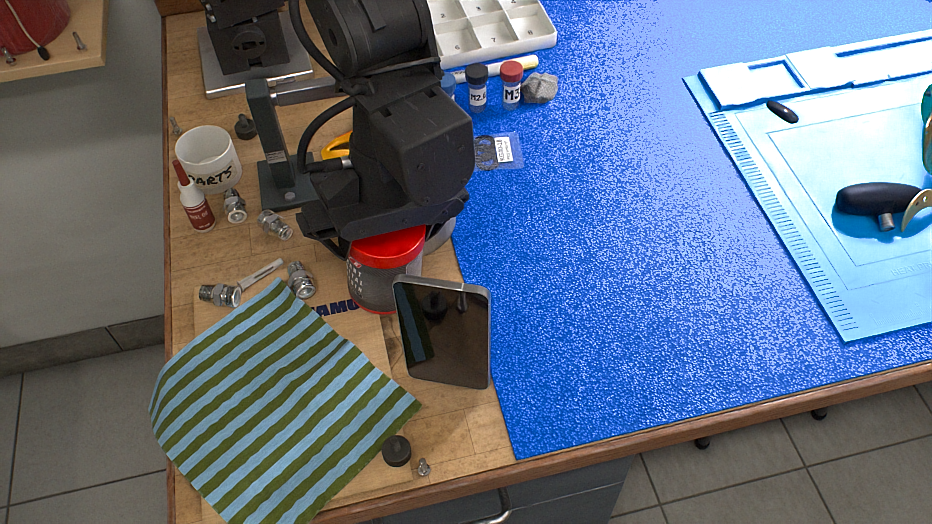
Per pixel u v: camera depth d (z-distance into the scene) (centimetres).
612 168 87.8
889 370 72.5
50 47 92.7
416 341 66.6
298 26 54.2
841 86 94.5
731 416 70.0
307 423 69.3
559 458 67.8
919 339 74.2
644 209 84.2
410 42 56.5
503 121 92.5
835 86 93.7
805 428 154.2
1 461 152.3
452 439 69.0
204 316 76.5
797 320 75.6
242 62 95.7
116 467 151.3
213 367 73.0
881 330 74.4
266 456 67.7
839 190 82.1
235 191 84.4
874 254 79.7
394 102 57.5
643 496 146.6
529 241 81.8
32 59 91.4
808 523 143.2
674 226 82.7
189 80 97.9
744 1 105.7
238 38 91.4
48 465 151.7
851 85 94.8
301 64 97.5
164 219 84.5
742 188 85.8
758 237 81.7
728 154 88.7
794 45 100.1
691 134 90.8
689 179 86.7
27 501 147.6
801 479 148.1
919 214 82.8
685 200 84.9
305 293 77.4
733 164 87.9
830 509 144.7
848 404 157.2
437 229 73.1
